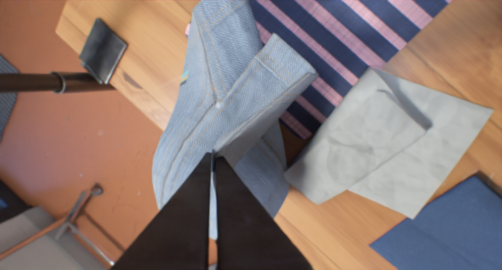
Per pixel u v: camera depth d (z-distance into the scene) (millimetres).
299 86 127
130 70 292
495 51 195
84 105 1290
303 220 284
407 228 252
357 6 210
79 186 1473
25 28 1258
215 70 174
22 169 1577
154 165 198
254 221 79
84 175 1435
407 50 211
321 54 228
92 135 1333
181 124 184
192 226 75
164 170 196
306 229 286
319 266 295
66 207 1560
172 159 190
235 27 167
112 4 275
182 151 188
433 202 236
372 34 213
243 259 62
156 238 69
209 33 173
